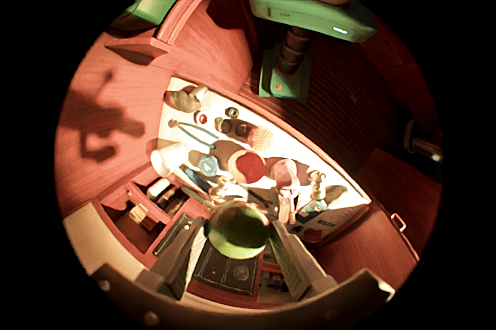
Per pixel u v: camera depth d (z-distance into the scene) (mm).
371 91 667
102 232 108
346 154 1074
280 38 696
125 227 257
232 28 320
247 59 705
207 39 284
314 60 738
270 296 313
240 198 448
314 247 513
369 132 878
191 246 52
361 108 804
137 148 321
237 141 363
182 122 360
